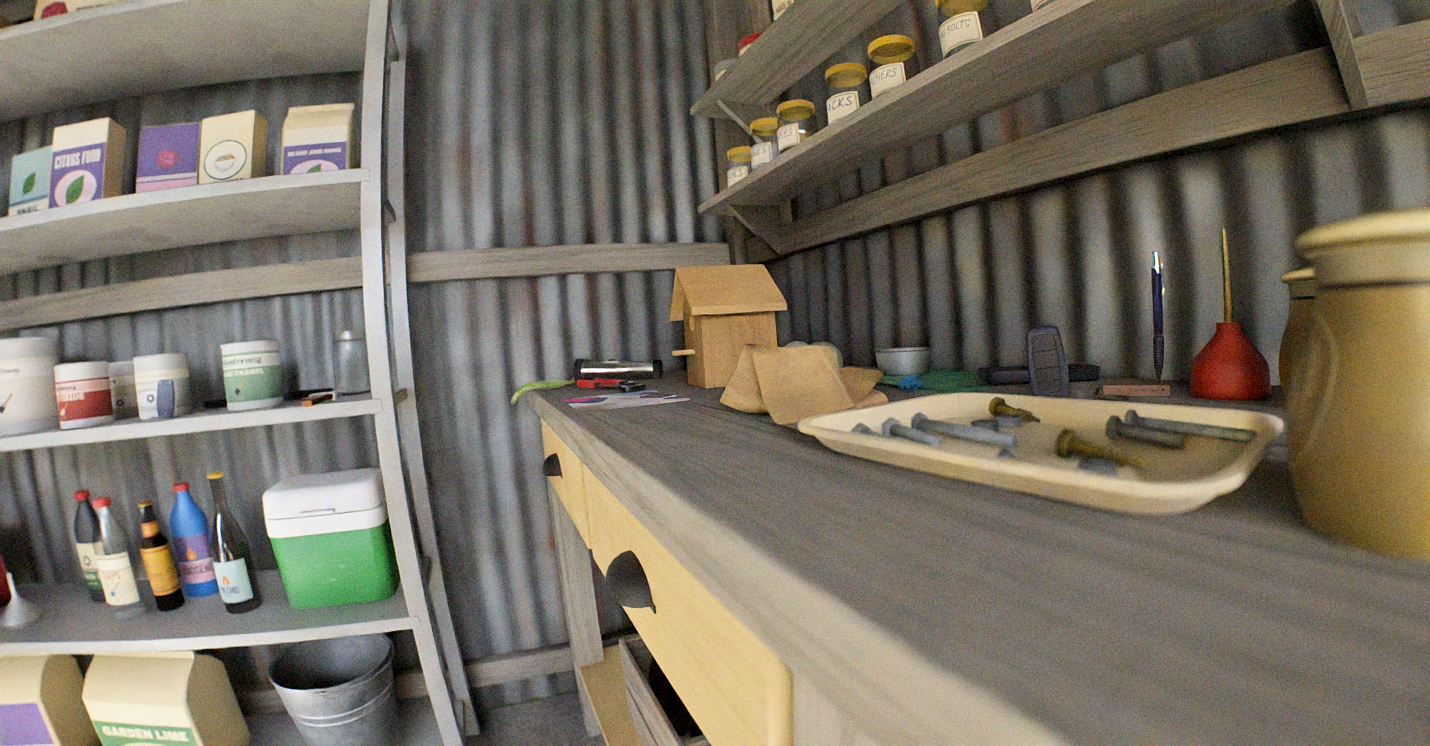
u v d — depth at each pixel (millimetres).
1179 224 500
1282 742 57
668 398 708
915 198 862
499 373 1290
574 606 1191
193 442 1017
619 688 1108
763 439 400
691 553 258
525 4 1262
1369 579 87
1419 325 84
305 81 1066
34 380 650
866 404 487
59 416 647
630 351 1426
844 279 1150
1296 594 95
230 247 1035
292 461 1106
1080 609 120
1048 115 650
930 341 920
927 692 112
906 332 978
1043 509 196
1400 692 51
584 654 1203
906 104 670
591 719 1213
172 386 730
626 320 1418
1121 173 556
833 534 201
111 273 903
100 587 770
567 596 1184
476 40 1228
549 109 1301
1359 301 103
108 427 653
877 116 716
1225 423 241
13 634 572
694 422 505
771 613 185
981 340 827
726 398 514
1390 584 81
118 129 725
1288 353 280
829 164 949
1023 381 562
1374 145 283
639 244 1370
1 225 540
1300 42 323
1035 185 653
